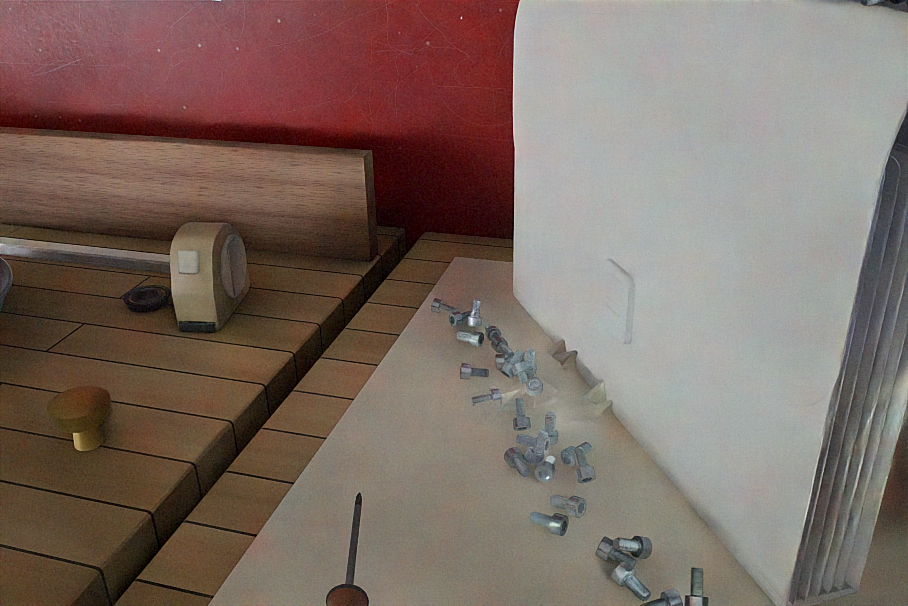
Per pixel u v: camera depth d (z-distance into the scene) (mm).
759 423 368
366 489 456
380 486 458
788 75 323
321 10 721
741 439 383
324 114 762
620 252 468
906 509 430
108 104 822
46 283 695
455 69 711
